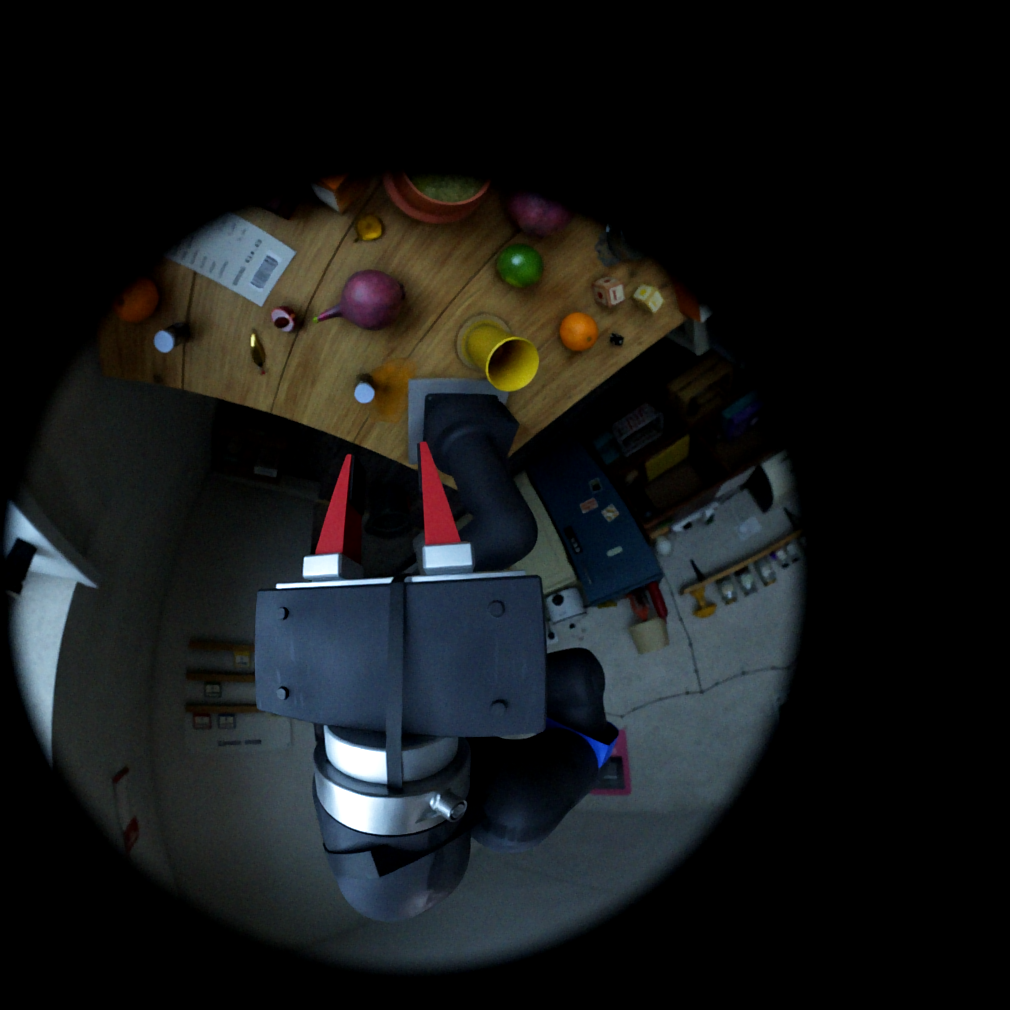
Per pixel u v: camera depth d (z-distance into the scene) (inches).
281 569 40.43
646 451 38.03
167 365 7.02
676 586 33.21
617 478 36.80
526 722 2.90
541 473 50.76
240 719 26.37
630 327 7.20
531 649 3.11
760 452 15.45
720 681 22.09
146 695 18.89
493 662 3.18
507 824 3.61
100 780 6.78
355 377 11.34
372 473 53.76
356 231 4.34
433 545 3.93
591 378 11.26
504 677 3.11
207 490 36.28
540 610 3.18
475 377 12.00
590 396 36.04
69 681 6.72
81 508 7.92
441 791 2.64
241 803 20.85
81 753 5.93
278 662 3.85
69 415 4.56
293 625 3.92
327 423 13.89
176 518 27.26
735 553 22.68
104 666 11.28
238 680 27.80
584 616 45.58
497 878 24.86
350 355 10.06
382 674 3.46
